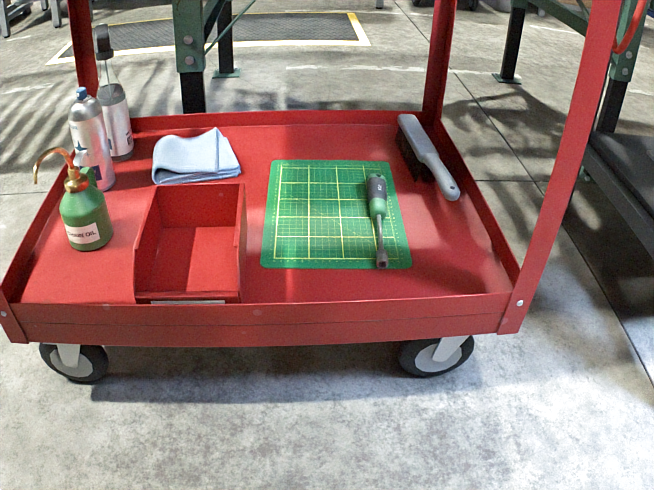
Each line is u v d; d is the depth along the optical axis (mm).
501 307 691
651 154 1053
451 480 689
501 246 778
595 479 672
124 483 651
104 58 852
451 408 793
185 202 774
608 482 664
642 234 875
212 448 718
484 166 1394
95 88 989
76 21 888
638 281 1042
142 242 676
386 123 1114
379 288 723
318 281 729
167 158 905
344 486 681
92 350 733
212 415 765
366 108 1644
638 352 879
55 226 798
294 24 2376
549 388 821
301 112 1080
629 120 1773
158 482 661
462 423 770
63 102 1675
